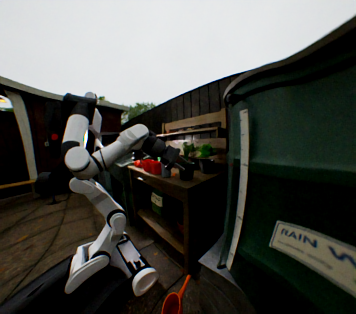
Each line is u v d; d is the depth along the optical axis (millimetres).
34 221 1124
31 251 807
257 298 258
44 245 836
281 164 214
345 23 136
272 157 240
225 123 915
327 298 172
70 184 461
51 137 380
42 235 932
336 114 147
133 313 480
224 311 380
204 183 703
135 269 573
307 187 172
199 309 483
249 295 277
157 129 1849
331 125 149
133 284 511
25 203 1529
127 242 850
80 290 474
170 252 948
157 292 553
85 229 1103
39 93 1537
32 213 1269
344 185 139
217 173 866
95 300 442
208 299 443
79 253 516
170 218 1174
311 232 167
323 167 150
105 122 2725
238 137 360
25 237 938
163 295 539
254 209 281
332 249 157
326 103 152
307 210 171
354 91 142
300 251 179
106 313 449
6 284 668
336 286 164
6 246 893
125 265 622
